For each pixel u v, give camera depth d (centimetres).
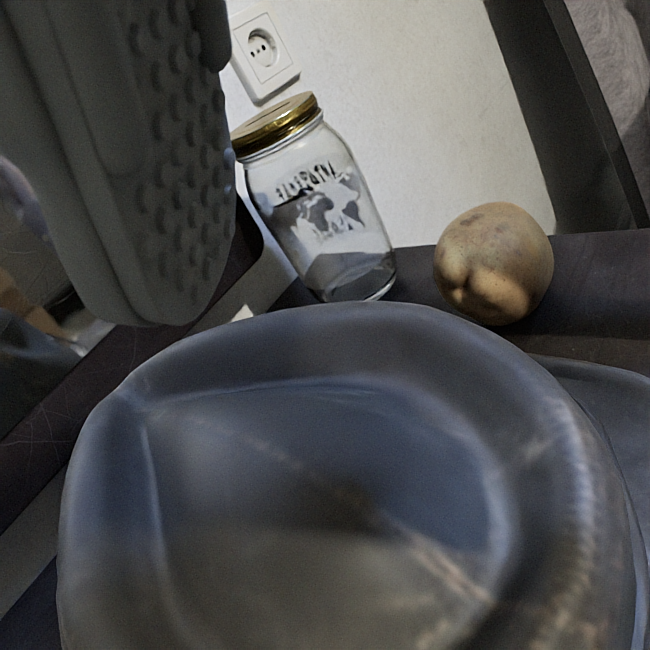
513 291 28.5
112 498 14.4
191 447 14.6
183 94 5.3
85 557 12.3
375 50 63.4
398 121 67.4
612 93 80.3
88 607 11.2
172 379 19.5
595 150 135.3
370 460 12.4
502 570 11.1
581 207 125.8
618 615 9.3
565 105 116.6
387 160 65.9
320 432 13.2
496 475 13.0
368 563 10.8
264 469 12.7
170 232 5.5
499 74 89.8
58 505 37.9
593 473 10.9
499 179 90.0
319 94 56.5
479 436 14.0
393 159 66.8
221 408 15.4
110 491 14.6
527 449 12.4
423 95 71.6
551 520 10.7
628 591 10.0
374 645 10.3
